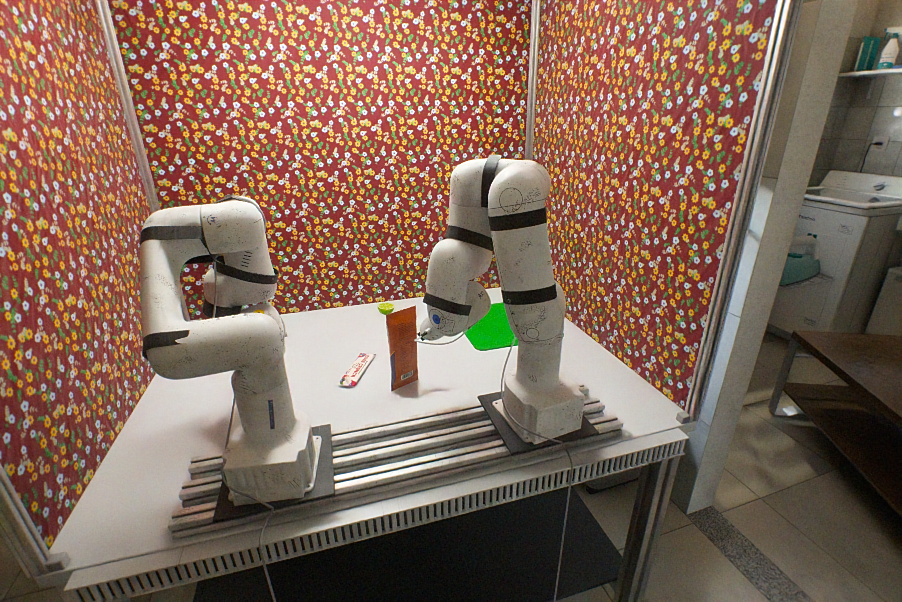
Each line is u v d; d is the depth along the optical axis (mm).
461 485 738
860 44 2668
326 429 818
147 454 809
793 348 1957
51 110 766
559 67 1204
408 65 1233
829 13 974
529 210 581
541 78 1305
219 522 655
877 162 2726
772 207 1141
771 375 2414
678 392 921
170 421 900
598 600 1300
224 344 591
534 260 602
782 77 634
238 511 646
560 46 1186
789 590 1308
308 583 1122
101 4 984
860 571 1356
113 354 883
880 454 1609
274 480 647
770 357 2596
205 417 911
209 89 1119
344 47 1172
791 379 2374
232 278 785
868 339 1872
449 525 1282
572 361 1103
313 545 668
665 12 826
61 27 826
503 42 1283
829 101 1070
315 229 1328
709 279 809
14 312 619
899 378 1588
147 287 594
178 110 1116
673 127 845
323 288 1404
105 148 953
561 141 1243
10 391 592
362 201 1337
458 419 865
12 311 616
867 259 2354
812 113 1067
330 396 977
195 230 648
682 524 1539
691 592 1314
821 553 1419
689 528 1524
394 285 1470
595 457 794
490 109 1345
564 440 782
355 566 1166
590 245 1169
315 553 1202
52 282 715
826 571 1361
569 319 1324
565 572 1142
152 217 641
